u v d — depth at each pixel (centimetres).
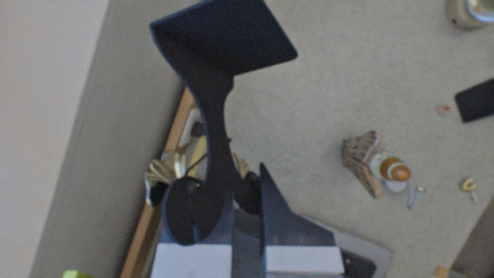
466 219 49.7
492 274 136.7
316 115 49.1
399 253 51.6
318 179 50.8
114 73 22.8
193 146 51.7
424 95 47.2
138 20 23.2
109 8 19.0
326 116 49.0
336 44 47.1
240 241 38.2
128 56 23.9
